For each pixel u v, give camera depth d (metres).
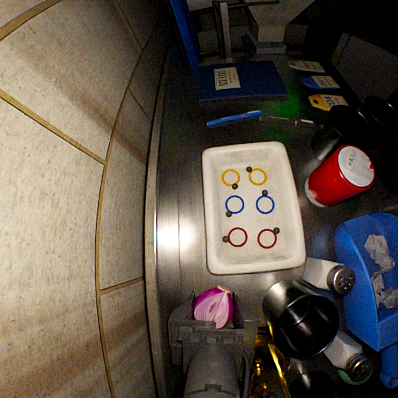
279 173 0.277
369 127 0.194
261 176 0.305
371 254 0.204
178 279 0.276
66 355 0.098
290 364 0.196
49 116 0.121
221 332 0.144
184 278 0.287
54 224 0.131
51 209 0.129
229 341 0.140
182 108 0.403
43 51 0.094
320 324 0.169
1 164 0.077
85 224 0.176
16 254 0.085
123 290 0.226
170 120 0.316
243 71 0.380
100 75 0.194
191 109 0.395
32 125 0.103
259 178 0.304
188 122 0.383
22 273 0.087
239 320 0.178
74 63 0.140
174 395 0.157
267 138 0.328
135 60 0.297
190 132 0.372
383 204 0.212
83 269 0.159
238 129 0.348
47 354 0.080
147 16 0.333
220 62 0.439
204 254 0.292
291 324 0.217
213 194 0.278
